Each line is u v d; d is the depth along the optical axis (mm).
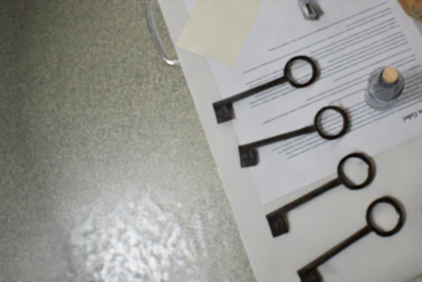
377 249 479
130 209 1267
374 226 485
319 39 541
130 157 1306
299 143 509
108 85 1364
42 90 1364
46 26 1420
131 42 1399
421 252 477
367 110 517
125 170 1296
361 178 498
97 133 1326
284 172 501
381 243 480
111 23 1417
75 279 1217
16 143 1322
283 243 482
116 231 1252
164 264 1227
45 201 1275
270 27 547
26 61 1390
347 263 476
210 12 552
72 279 1217
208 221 1255
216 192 1275
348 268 474
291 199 494
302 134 504
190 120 1331
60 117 1341
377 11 549
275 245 482
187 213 1262
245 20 549
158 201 1272
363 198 493
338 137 503
